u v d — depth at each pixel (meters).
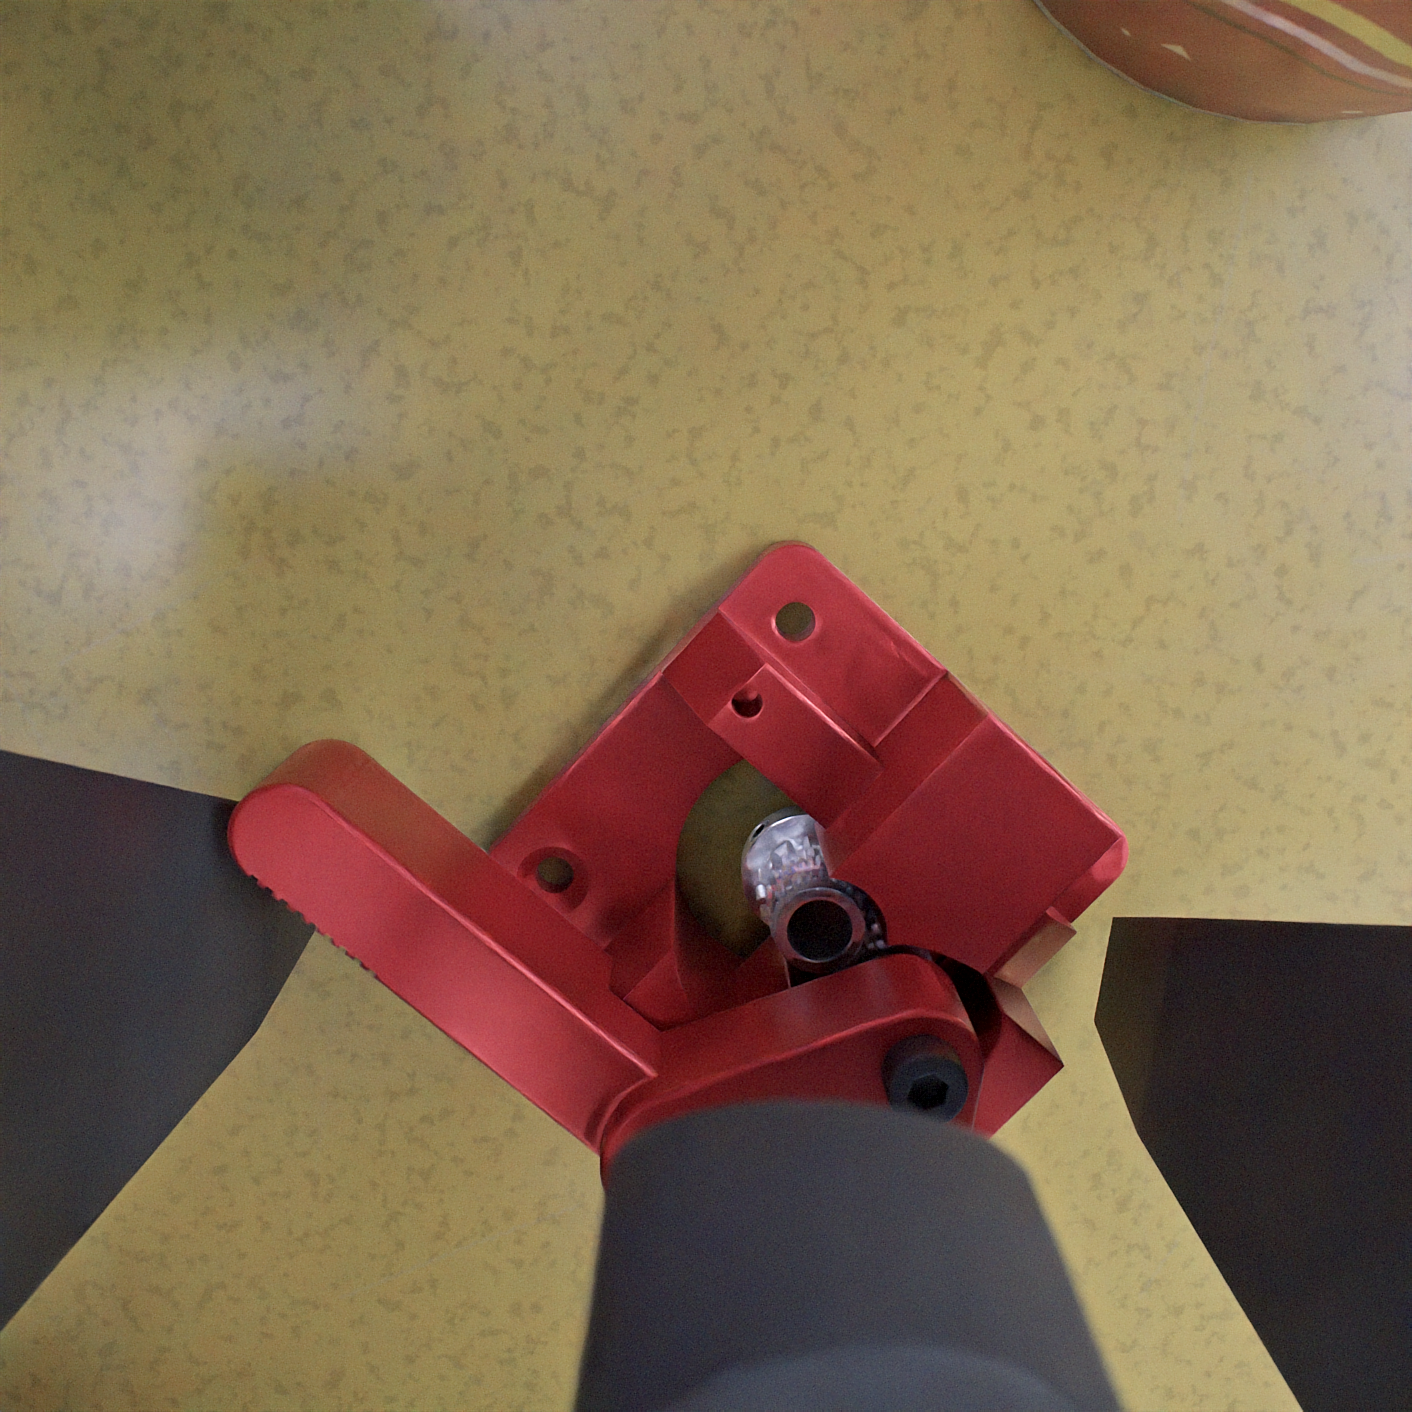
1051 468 0.118
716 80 0.111
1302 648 0.122
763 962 0.118
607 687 0.121
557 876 0.124
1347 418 0.118
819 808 0.112
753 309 0.115
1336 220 0.115
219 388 0.115
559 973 0.100
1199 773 0.124
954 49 0.111
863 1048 0.095
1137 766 0.124
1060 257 0.115
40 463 0.116
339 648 0.120
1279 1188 0.091
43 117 0.111
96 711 0.120
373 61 0.110
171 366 0.115
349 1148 0.129
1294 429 0.118
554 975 0.099
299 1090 0.128
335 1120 0.129
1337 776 0.124
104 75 0.110
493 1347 0.134
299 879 0.095
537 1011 0.097
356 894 0.095
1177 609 0.121
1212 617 0.121
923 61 0.111
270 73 0.110
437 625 0.120
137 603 0.119
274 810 0.093
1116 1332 0.135
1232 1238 0.095
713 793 0.123
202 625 0.119
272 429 0.116
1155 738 0.123
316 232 0.113
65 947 0.080
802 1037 0.096
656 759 0.118
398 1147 0.129
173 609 0.119
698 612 0.120
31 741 0.121
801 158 0.113
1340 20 0.074
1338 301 0.116
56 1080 0.082
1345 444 0.119
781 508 0.118
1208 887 0.126
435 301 0.114
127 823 0.085
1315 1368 0.085
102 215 0.112
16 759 0.073
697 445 0.117
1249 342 0.117
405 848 0.097
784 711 0.110
